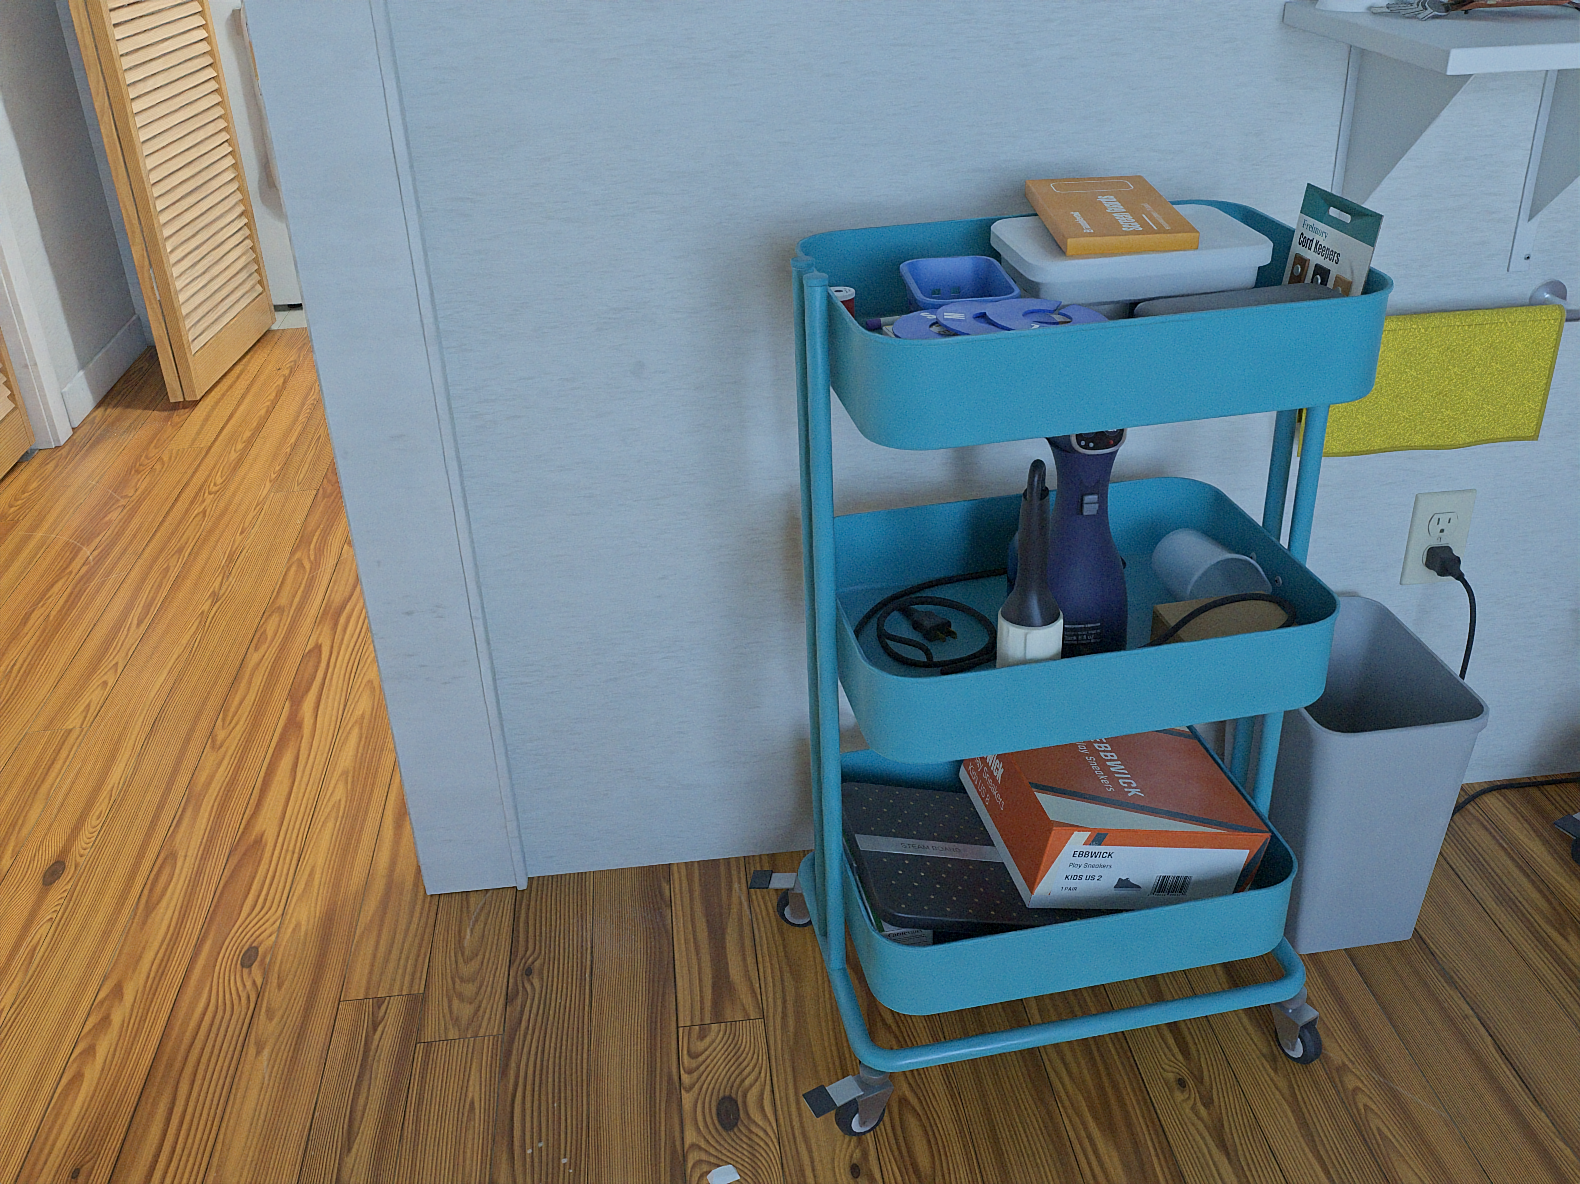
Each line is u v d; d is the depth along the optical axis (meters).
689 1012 1.485
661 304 1.377
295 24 1.209
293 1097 1.404
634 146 1.304
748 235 1.354
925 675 1.266
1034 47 1.300
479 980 1.538
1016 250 1.142
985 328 1.019
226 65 3.403
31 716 2.037
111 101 2.791
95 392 3.149
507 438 1.425
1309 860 1.451
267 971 1.562
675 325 1.388
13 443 2.816
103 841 1.776
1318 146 1.371
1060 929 1.265
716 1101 1.381
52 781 1.894
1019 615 1.130
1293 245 1.183
